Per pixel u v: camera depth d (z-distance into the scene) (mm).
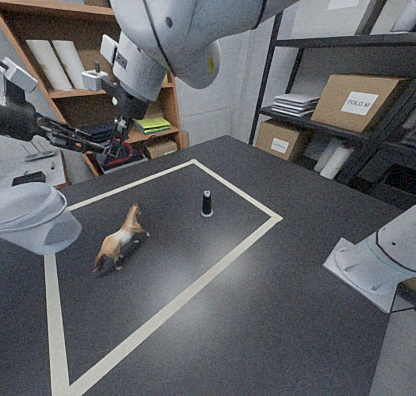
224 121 1912
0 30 774
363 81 852
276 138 1366
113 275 497
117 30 1002
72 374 343
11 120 251
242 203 743
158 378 340
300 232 624
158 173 924
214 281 486
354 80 878
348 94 920
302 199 767
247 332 397
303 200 762
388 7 793
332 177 1208
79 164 1306
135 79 305
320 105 1051
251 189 821
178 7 156
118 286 474
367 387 333
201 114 1651
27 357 362
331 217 683
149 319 415
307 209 717
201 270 511
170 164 1001
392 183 1167
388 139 877
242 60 1630
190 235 609
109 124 1165
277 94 1590
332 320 417
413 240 338
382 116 1005
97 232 616
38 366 352
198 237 603
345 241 579
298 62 1308
